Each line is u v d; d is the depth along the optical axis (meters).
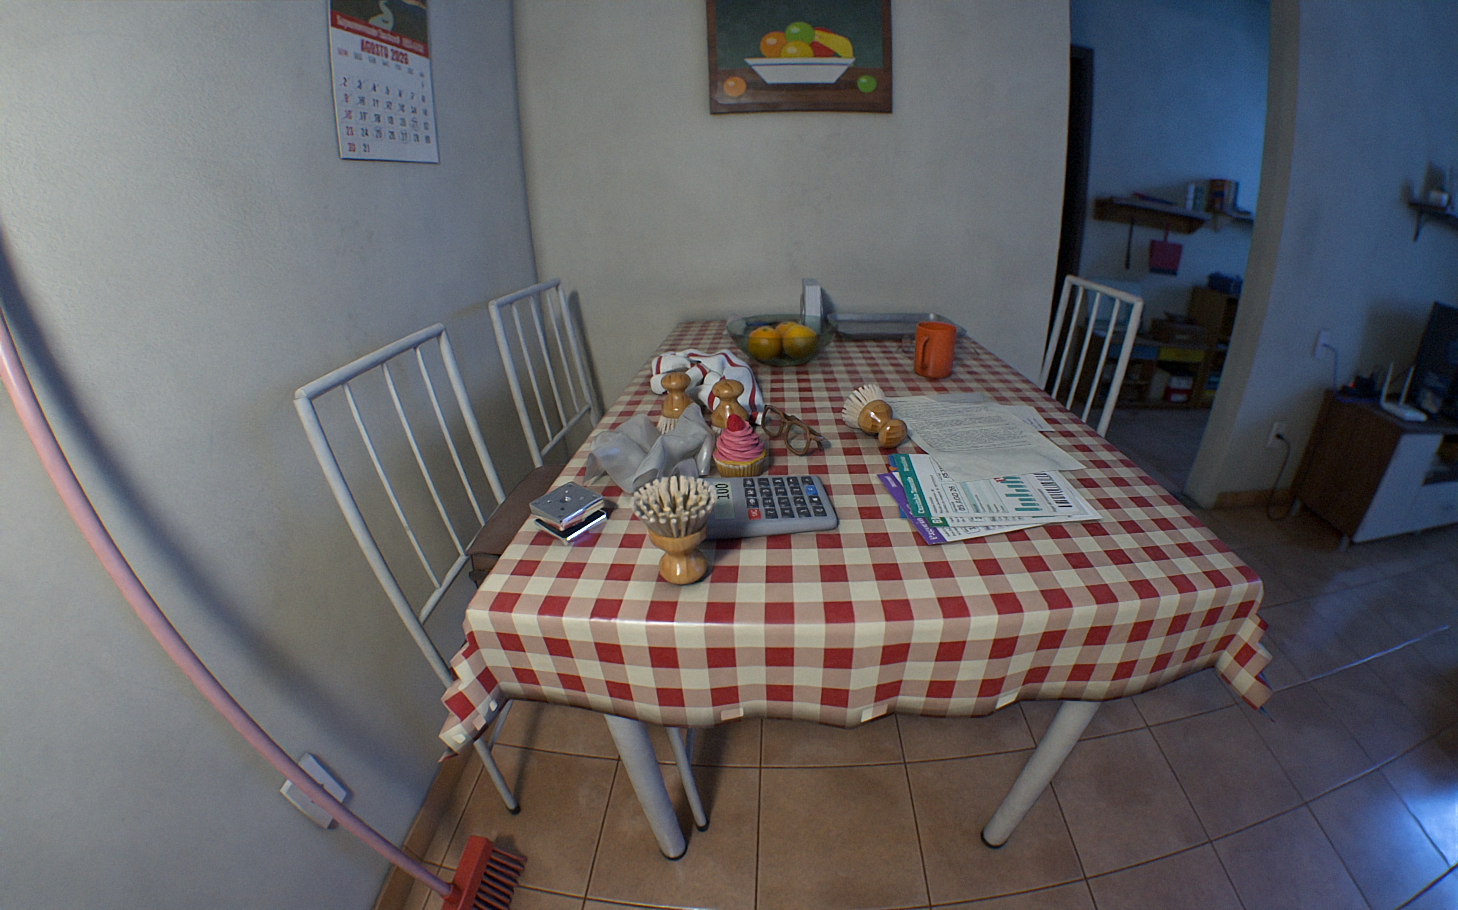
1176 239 2.585
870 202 1.338
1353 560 1.307
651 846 0.832
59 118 0.201
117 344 0.325
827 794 0.932
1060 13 1.039
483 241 1.138
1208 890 0.585
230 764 0.420
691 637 0.407
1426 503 1.193
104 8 0.200
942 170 1.284
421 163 0.859
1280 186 1.197
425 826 0.777
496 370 1.242
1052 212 1.310
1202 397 2.753
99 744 0.256
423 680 0.879
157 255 0.362
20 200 0.186
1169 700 1.008
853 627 0.400
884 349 1.140
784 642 0.407
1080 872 0.698
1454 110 0.835
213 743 0.404
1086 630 0.399
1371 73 0.893
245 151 0.458
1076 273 2.742
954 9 1.071
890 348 1.148
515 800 0.873
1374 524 1.242
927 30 1.106
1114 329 2.803
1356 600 1.131
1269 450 1.620
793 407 0.827
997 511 0.526
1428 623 0.936
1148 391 2.708
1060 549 0.463
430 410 0.967
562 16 1.108
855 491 0.584
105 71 0.233
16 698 0.180
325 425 0.676
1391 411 1.176
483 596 0.429
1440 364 1.159
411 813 0.757
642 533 0.521
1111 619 0.393
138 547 0.352
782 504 0.533
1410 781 0.570
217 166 0.420
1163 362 2.853
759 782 0.965
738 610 0.417
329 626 0.655
